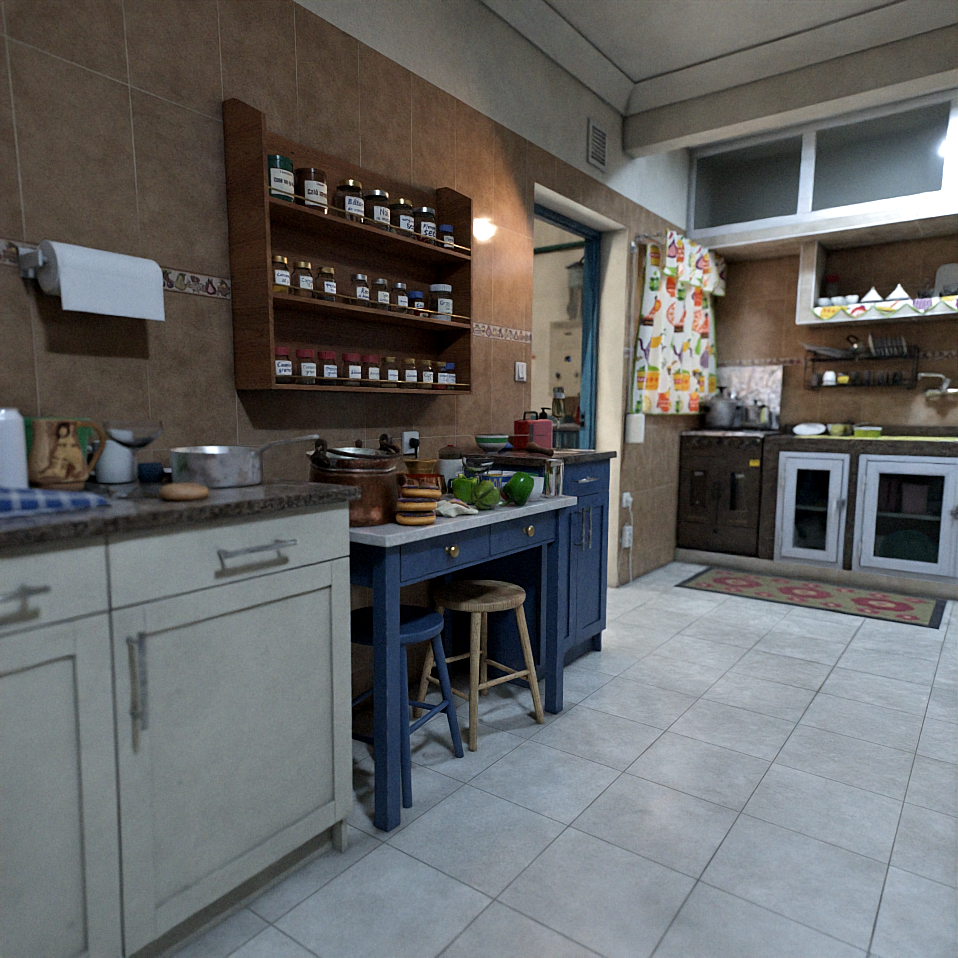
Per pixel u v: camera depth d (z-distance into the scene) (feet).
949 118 12.339
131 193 5.605
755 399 16.092
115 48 5.452
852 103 10.584
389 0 7.683
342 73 7.226
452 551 6.105
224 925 4.793
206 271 6.157
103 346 5.508
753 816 6.071
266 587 4.666
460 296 8.428
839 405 15.288
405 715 6.177
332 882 5.201
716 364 16.737
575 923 4.809
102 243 5.454
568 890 5.125
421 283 8.371
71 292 4.905
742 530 15.086
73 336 5.331
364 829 5.833
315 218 6.520
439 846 5.613
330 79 7.108
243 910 4.928
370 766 6.834
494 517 6.539
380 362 7.911
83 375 5.405
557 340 18.464
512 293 9.977
